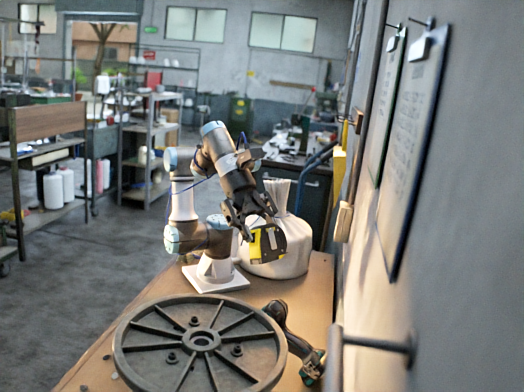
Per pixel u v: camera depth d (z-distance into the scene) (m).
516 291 0.196
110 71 16.343
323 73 9.171
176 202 1.191
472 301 0.251
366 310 0.675
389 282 0.490
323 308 1.258
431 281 0.349
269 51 9.210
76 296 2.471
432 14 0.497
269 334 0.713
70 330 2.144
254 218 1.455
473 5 0.329
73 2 9.219
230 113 8.469
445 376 0.269
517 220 0.208
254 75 9.460
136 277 2.814
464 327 0.255
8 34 10.188
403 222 0.471
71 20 9.714
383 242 0.574
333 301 1.420
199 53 8.859
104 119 4.103
